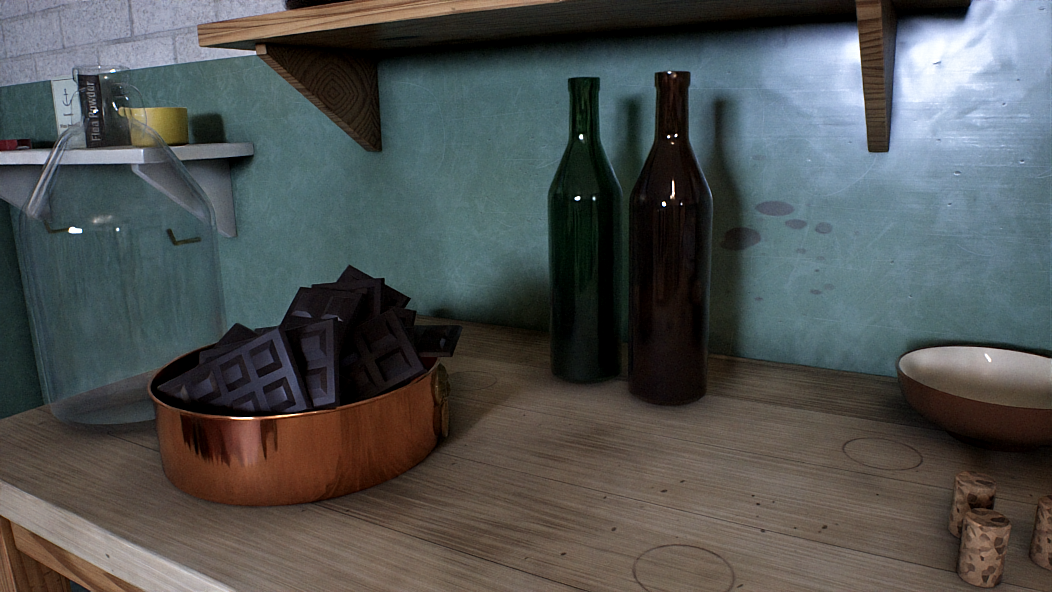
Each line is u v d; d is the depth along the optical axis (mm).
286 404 506
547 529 478
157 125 1046
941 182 682
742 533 466
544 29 781
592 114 843
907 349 727
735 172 777
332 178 1062
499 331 937
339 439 515
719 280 810
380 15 695
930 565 424
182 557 452
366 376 561
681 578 422
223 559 450
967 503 442
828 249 746
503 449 598
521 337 908
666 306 847
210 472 511
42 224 1497
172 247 1286
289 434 502
